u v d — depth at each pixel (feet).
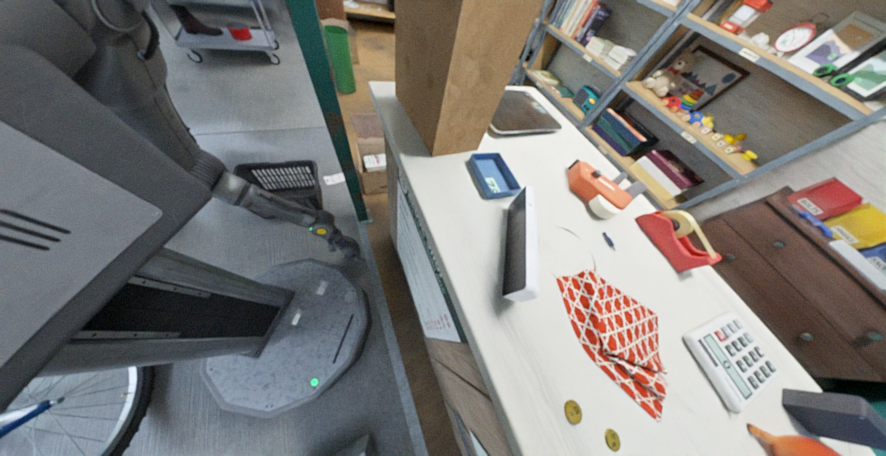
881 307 2.357
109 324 1.020
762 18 3.220
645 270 1.306
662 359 1.016
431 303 1.989
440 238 1.096
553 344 0.939
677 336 1.105
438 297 1.650
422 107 1.320
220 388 2.080
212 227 3.630
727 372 0.988
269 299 2.258
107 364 1.058
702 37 3.863
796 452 0.804
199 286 1.449
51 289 0.480
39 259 0.452
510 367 0.852
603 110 4.962
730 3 3.433
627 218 1.542
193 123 4.683
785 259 2.983
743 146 3.767
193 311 1.450
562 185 1.571
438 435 2.879
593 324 0.967
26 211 0.419
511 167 1.545
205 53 6.094
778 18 3.089
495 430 1.172
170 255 1.243
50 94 0.412
